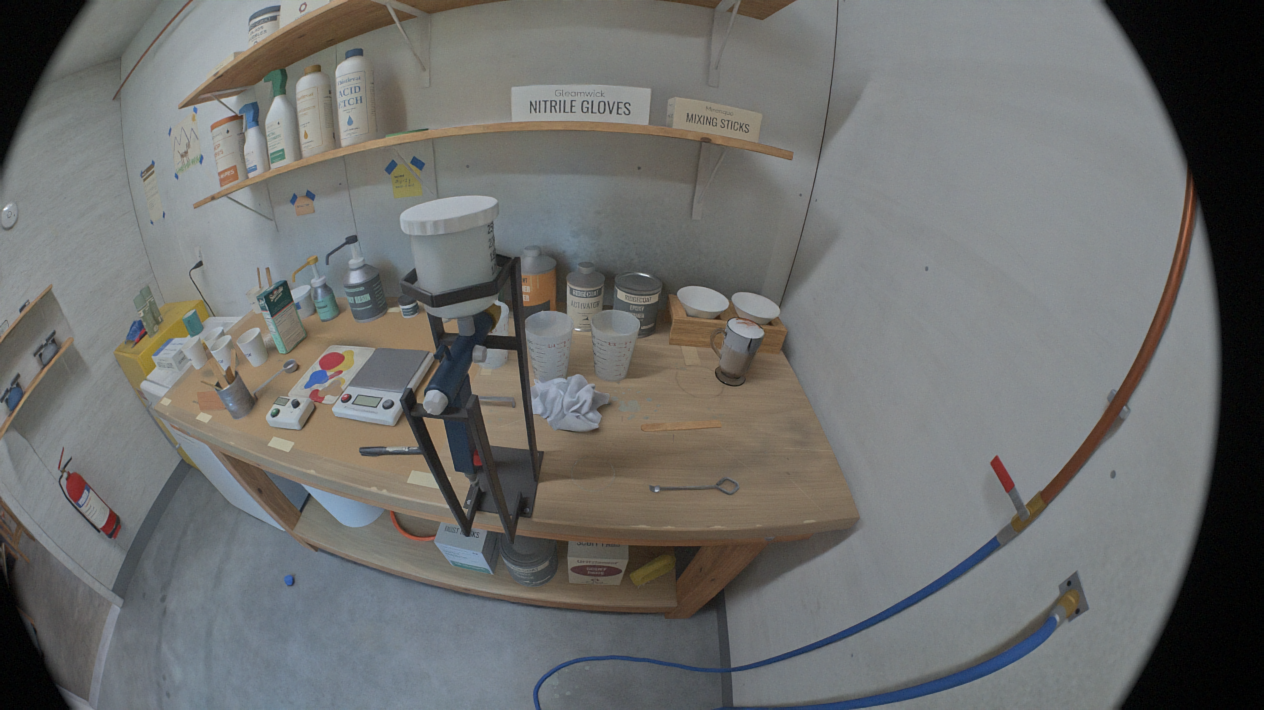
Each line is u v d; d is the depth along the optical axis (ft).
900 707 0.742
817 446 1.892
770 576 2.537
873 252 1.677
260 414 1.810
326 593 3.182
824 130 2.060
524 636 3.265
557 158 2.387
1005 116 0.519
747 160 2.271
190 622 1.909
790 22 1.519
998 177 0.679
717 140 1.577
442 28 1.703
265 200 2.465
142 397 2.614
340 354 2.377
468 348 1.040
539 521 1.521
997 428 0.795
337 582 3.347
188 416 1.646
